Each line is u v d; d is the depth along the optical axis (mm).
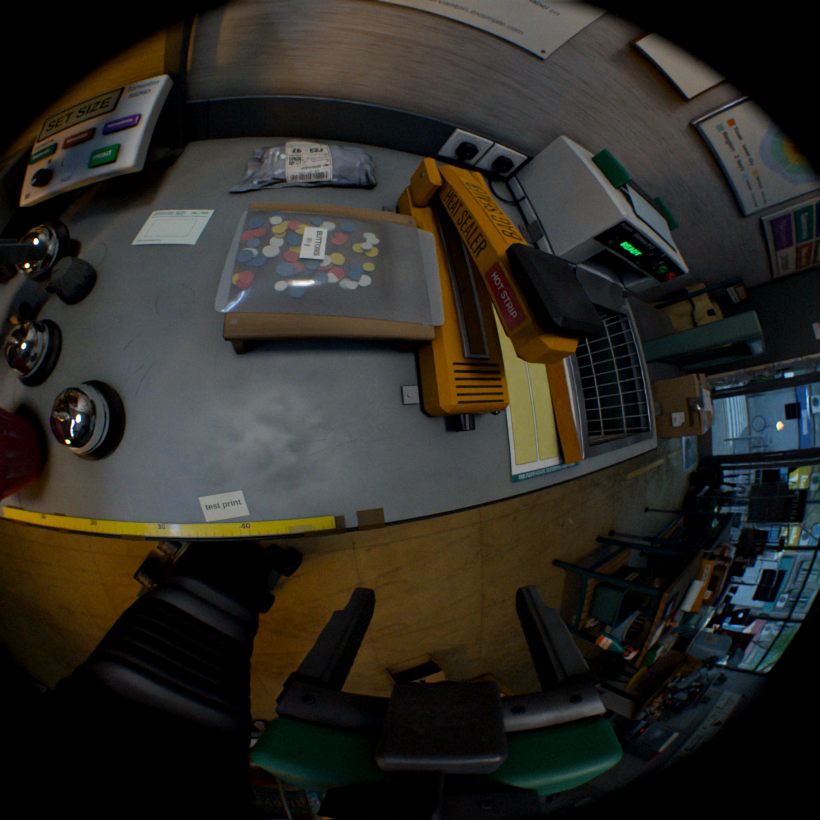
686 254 718
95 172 125
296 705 53
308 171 320
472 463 375
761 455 1801
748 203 284
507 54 155
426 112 336
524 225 505
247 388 292
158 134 213
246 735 157
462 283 328
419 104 313
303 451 305
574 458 422
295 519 290
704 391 619
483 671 1228
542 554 1465
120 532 209
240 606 455
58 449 189
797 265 375
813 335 439
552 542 1501
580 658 76
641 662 693
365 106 293
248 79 179
